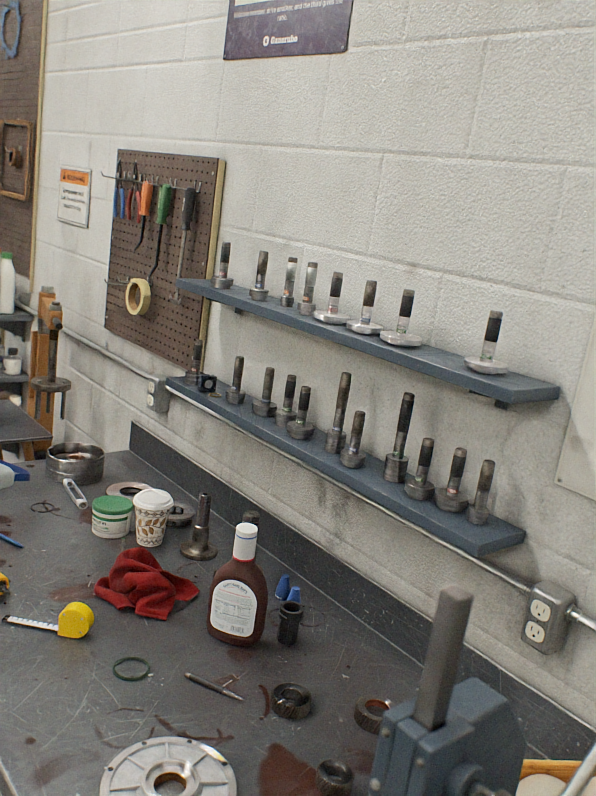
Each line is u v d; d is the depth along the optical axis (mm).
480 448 1314
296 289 1681
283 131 1685
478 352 1306
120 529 1757
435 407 1388
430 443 1296
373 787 783
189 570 1664
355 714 1257
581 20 1128
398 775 761
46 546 1676
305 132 1627
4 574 1538
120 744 1126
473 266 1304
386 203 1455
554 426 1202
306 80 1615
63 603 1467
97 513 1742
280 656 1401
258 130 1755
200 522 1719
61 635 1363
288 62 1658
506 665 1296
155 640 1393
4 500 1870
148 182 1965
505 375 1205
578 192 1146
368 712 1243
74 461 2057
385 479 1390
